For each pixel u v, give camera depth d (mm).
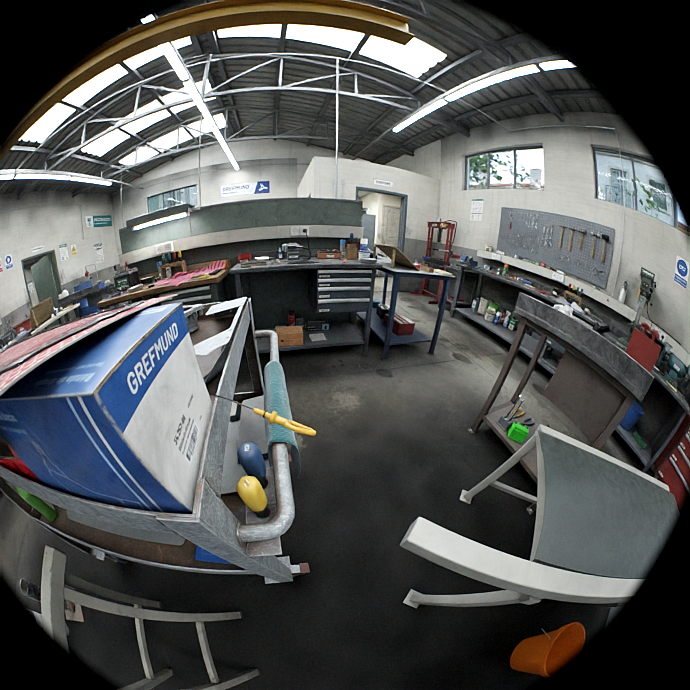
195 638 315
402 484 1036
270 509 283
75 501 110
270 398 427
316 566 692
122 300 1305
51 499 107
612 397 400
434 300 4179
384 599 547
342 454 1221
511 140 1446
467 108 1534
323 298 1779
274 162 4812
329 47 942
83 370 86
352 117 2943
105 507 118
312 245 2006
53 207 1669
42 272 2198
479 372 1938
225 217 1677
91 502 115
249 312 649
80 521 303
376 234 5394
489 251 2651
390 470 1117
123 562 487
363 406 1570
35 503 194
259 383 845
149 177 3953
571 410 625
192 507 150
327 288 1710
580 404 575
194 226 1641
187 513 146
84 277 3491
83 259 3314
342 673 260
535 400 1521
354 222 1951
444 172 3121
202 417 223
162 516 130
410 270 1766
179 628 331
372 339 2505
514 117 1136
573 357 617
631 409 683
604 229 819
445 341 2520
